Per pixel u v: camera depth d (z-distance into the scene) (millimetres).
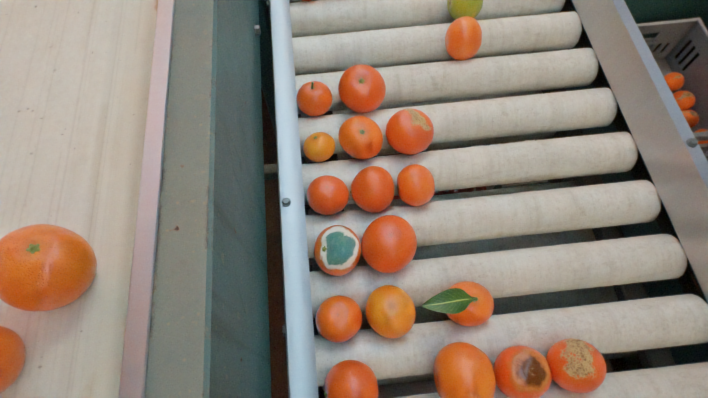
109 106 418
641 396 460
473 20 629
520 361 449
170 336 278
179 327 280
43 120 413
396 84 643
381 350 484
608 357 630
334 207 537
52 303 307
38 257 298
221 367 297
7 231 366
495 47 689
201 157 332
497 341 486
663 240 534
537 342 486
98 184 383
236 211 392
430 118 612
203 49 377
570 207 552
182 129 343
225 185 361
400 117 562
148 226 306
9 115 416
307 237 543
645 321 492
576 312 504
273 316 1571
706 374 473
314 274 529
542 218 552
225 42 421
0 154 398
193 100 354
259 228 502
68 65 440
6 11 473
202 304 286
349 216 554
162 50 373
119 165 391
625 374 483
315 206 539
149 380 267
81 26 462
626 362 695
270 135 1891
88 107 418
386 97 651
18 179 387
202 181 323
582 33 702
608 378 479
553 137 846
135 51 446
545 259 524
